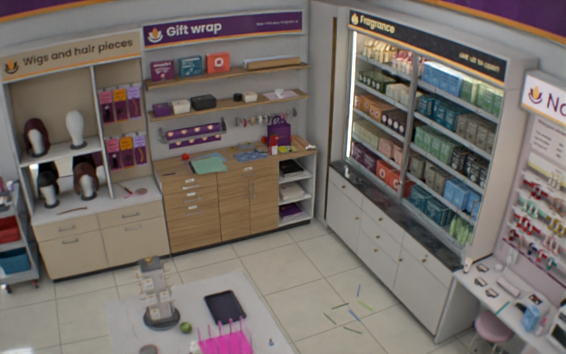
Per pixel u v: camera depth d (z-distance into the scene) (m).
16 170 3.975
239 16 3.942
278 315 3.834
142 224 4.126
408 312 3.826
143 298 2.693
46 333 3.497
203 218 4.368
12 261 3.804
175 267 4.369
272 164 4.409
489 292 2.888
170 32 3.761
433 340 3.521
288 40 4.335
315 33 4.274
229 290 2.752
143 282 2.307
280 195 4.809
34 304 3.793
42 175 3.730
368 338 3.583
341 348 3.499
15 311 3.684
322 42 4.195
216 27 3.907
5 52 3.089
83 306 3.831
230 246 4.675
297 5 4.239
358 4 3.989
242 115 4.508
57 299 3.881
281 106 4.637
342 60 4.078
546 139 2.598
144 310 2.603
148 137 4.249
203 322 2.539
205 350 2.333
